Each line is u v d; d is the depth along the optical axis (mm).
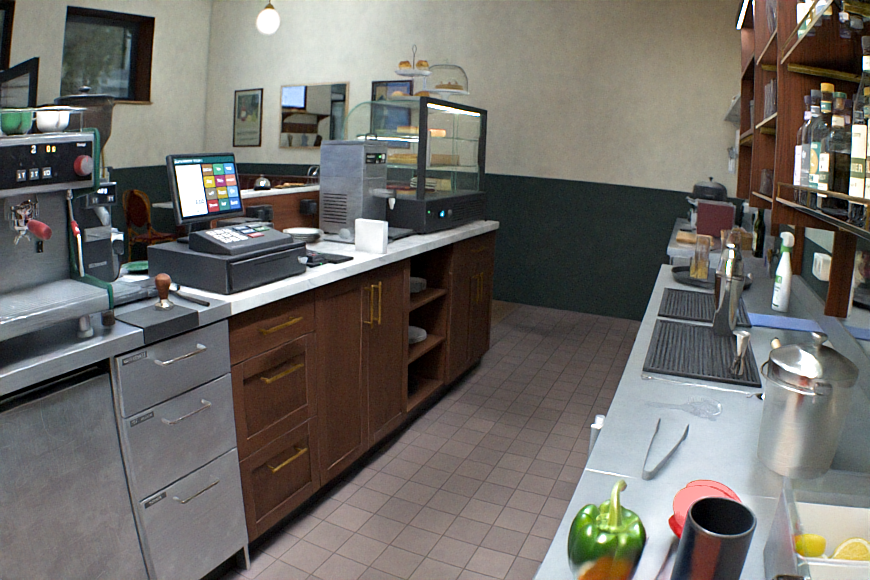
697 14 4523
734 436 922
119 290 1537
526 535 2138
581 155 5173
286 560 1895
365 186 2853
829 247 1629
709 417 1000
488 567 1943
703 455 863
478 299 3527
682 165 4813
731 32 4425
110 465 1267
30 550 1010
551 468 2652
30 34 4373
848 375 719
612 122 5010
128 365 1298
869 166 705
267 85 6471
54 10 4575
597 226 5214
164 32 6066
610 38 4885
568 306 5437
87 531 1185
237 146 6752
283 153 6505
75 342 1189
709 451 874
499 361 4061
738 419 988
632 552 527
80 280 1299
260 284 1831
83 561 1163
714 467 823
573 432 3022
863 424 923
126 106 5759
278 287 1840
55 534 1088
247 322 1743
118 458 1293
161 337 1386
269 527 1909
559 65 5118
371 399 2526
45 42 4570
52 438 1097
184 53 6434
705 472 810
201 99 6848
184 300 1615
